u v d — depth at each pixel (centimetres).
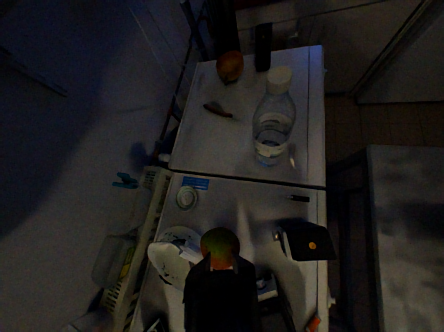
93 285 40.9
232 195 45.6
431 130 105.4
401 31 79.2
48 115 29.5
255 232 40.6
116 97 42.1
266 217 41.0
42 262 30.7
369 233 33.2
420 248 28.5
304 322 32.5
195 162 53.0
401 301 27.1
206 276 16.0
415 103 113.4
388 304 27.4
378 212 31.8
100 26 36.7
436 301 26.0
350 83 115.1
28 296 29.2
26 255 28.5
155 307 41.8
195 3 76.2
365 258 94.4
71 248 35.3
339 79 113.3
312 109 46.9
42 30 27.8
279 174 43.6
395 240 29.8
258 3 77.0
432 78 91.1
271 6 78.4
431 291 26.5
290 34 89.5
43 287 31.2
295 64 54.0
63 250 33.8
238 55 56.2
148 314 41.8
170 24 60.2
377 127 115.5
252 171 46.2
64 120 31.9
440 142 101.9
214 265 31.3
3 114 24.6
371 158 35.3
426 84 95.4
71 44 31.8
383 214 31.5
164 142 63.4
